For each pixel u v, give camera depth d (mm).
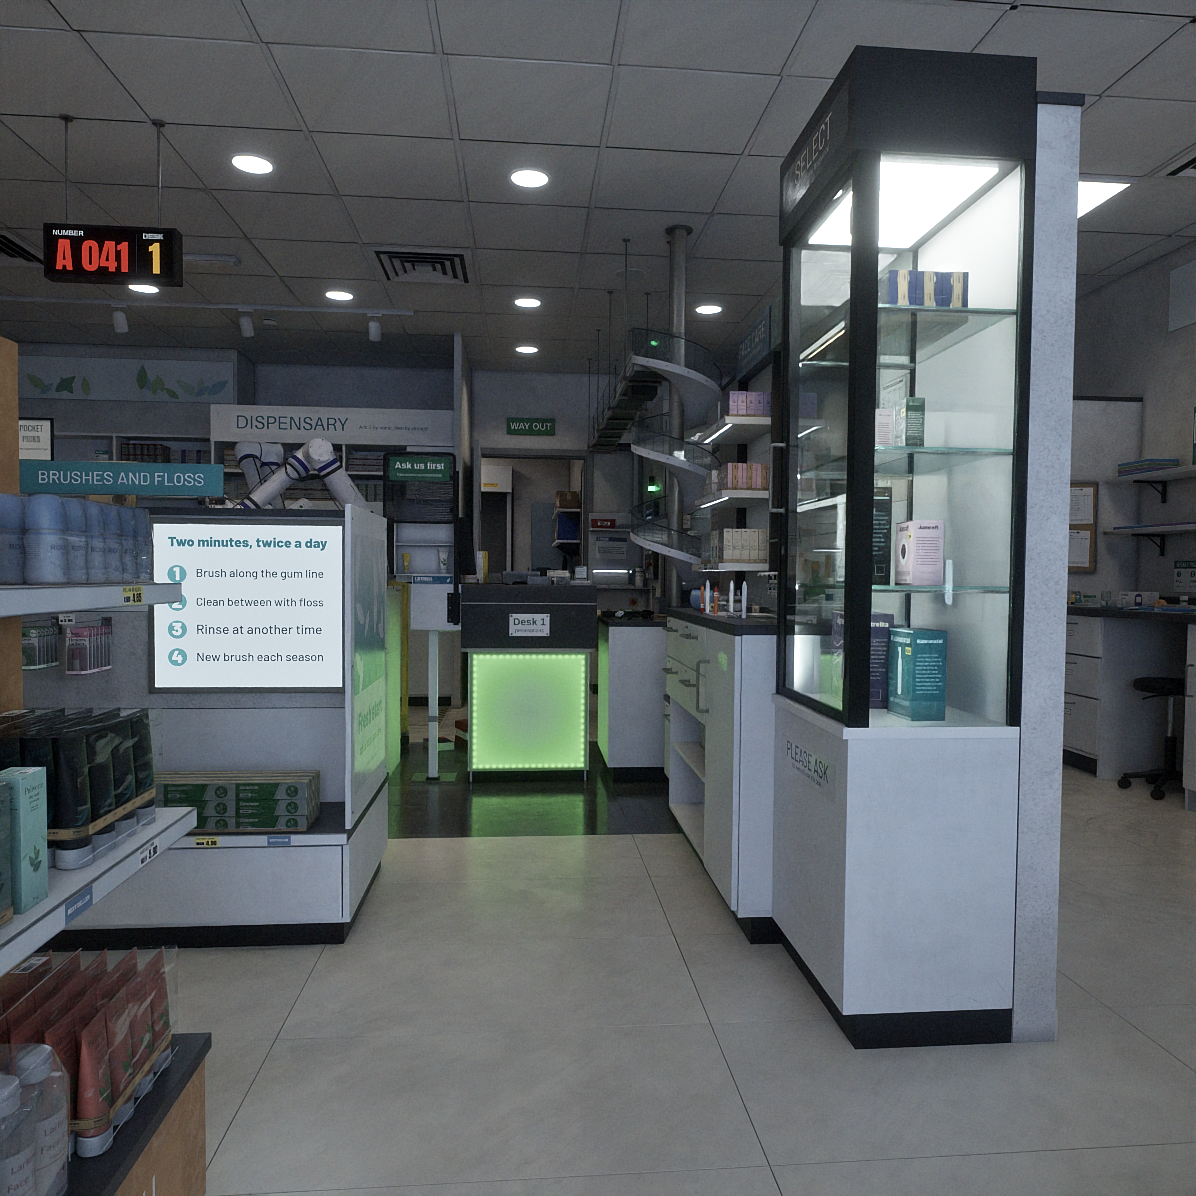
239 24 2942
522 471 11649
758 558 3749
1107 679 4596
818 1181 1528
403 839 3461
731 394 3719
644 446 4748
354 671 2511
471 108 3462
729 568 3709
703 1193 1496
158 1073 1245
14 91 3369
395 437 6759
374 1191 1493
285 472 4831
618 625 4395
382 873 3068
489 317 6292
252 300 5948
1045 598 1957
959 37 2976
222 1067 1862
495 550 11812
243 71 3219
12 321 6498
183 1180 1294
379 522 2934
